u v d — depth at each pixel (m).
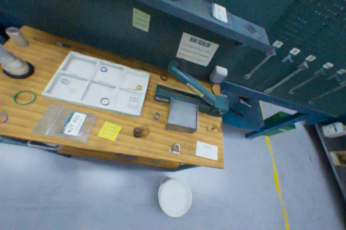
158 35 0.657
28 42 0.643
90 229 1.104
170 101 0.667
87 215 1.133
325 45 0.673
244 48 0.673
